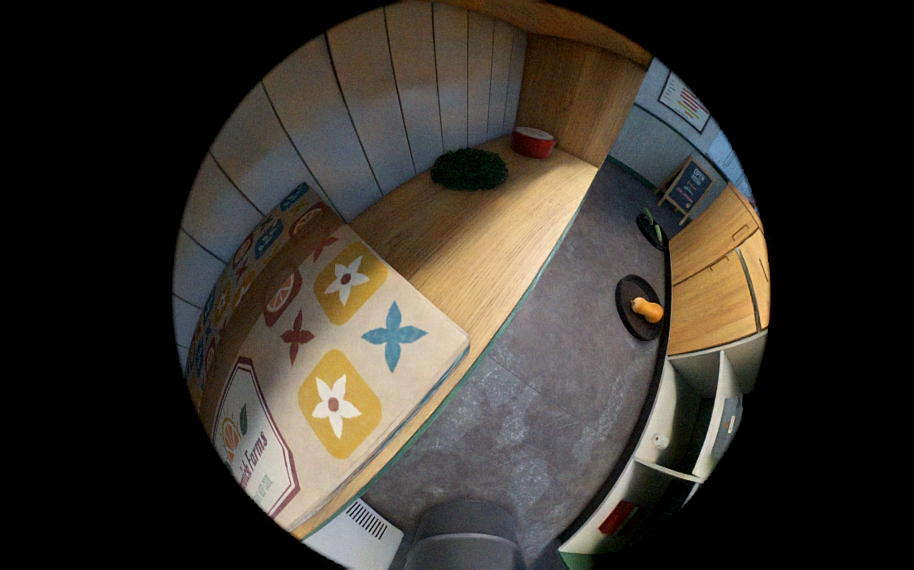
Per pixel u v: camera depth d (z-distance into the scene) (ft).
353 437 0.172
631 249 3.365
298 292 0.262
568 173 1.114
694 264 1.967
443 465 1.755
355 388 0.203
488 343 0.599
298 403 0.180
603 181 4.717
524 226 0.824
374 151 0.691
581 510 1.261
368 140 0.620
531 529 1.199
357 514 0.990
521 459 1.788
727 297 0.989
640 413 1.893
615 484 1.200
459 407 2.117
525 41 0.546
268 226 0.363
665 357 1.974
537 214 0.868
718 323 1.069
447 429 1.983
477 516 1.191
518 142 1.119
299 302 0.253
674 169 3.606
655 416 1.541
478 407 2.120
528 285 0.690
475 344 0.594
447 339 0.237
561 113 1.036
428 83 0.573
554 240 0.794
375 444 0.174
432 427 1.988
